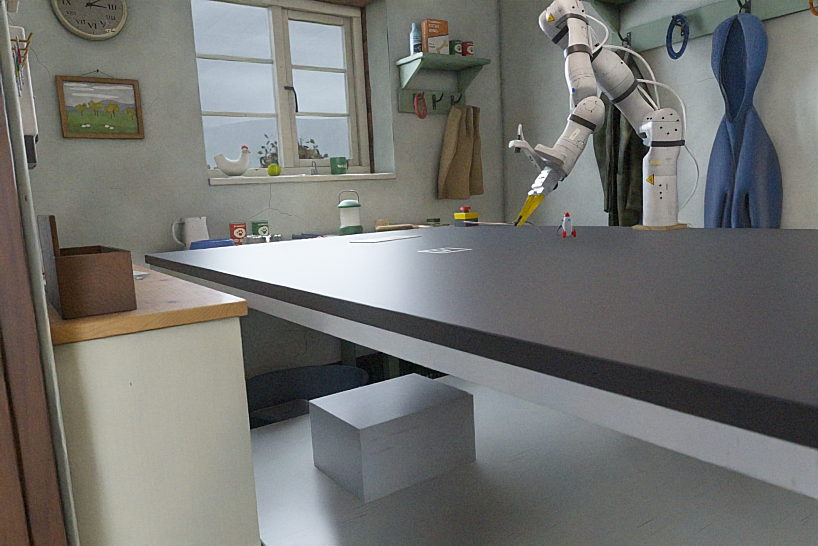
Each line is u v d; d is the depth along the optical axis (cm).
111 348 85.6
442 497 156.2
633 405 48.1
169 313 88.8
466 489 159.7
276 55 306.9
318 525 146.0
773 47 238.7
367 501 155.3
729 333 54.4
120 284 89.7
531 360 55.4
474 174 348.8
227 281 124.0
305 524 146.7
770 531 133.5
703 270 92.6
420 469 164.6
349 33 332.3
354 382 289.2
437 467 168.1
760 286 76.6
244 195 277.9
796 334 52.8
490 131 360.9
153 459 90.1
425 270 110.7
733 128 243.2
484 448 184.5
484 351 60.6
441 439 168.1
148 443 89.5
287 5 308.1
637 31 283.1
